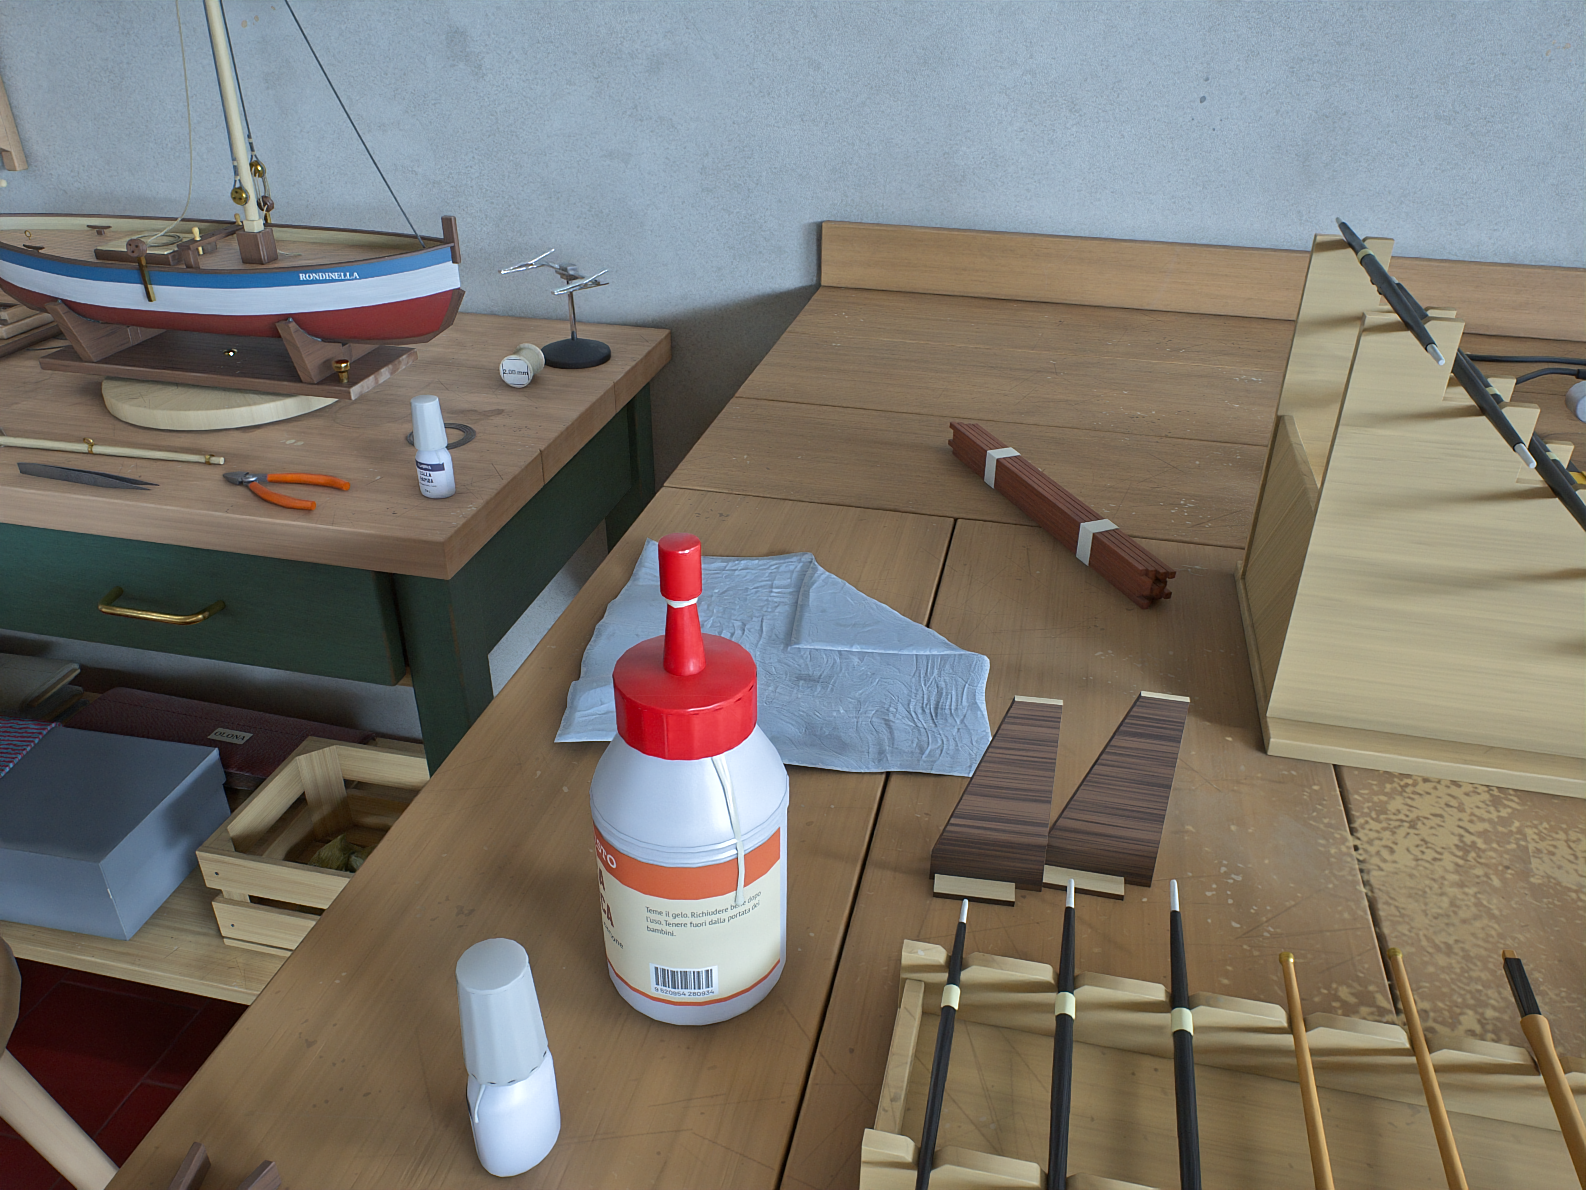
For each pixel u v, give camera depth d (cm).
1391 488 47.1
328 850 130.9
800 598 63.3
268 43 119.2
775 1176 34.7
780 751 51.5
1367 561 48.8
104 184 131.0
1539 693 49.9
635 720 34.7
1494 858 46.7
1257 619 59.1
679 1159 35.0
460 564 84.9
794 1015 39.7
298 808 136.5
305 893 119.5
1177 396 91.2
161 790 131.0
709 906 36.4
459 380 109.8
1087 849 44.8
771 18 107.8
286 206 127.4
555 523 108.2
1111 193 108.6
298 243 106.0
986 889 44.5
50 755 136.1
